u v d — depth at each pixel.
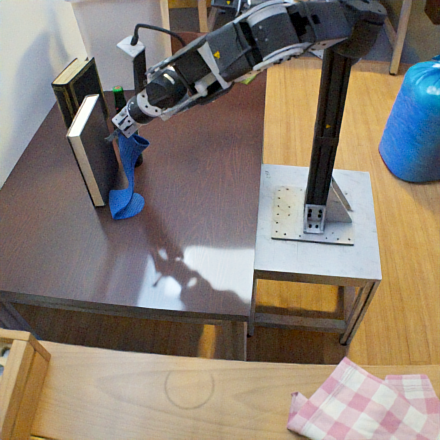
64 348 0.604
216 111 1.195
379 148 2.164
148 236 0.905
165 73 0.673
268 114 2.457
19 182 1.044
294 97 2.566
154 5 1.080
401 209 1.923
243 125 1.145
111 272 0.847
